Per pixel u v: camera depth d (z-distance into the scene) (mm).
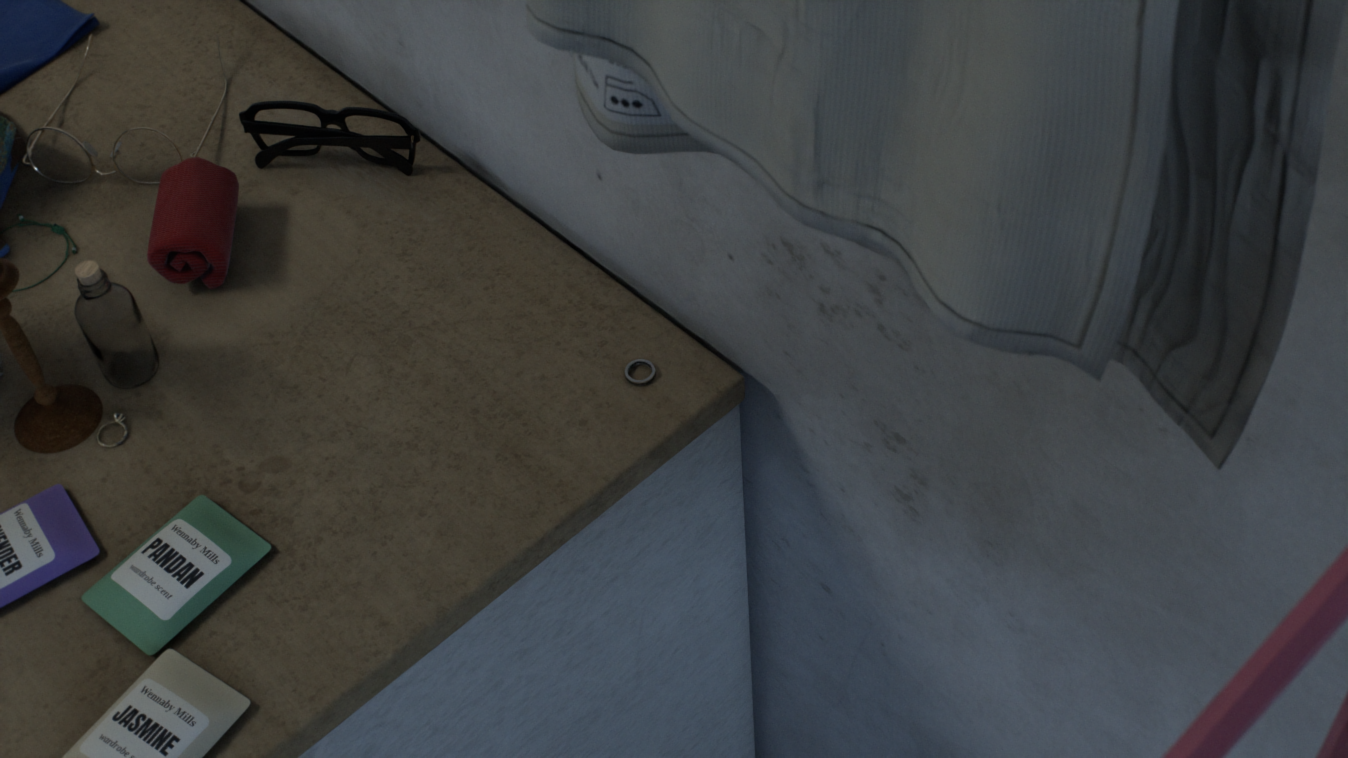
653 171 1109
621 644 1250
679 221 1121
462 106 1269
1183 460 869
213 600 1050
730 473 1226
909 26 340
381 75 1348
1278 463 816
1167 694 1008
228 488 1112
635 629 1253
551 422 1131
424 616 1040
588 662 1228
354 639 1032
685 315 1193
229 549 1064
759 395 1179
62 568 1069
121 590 1049
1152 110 304
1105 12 293
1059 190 328
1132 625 993
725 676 1420
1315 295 735
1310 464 799
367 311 1204
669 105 414
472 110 1260
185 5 1442
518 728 1207
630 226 1178
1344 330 734
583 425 1127
